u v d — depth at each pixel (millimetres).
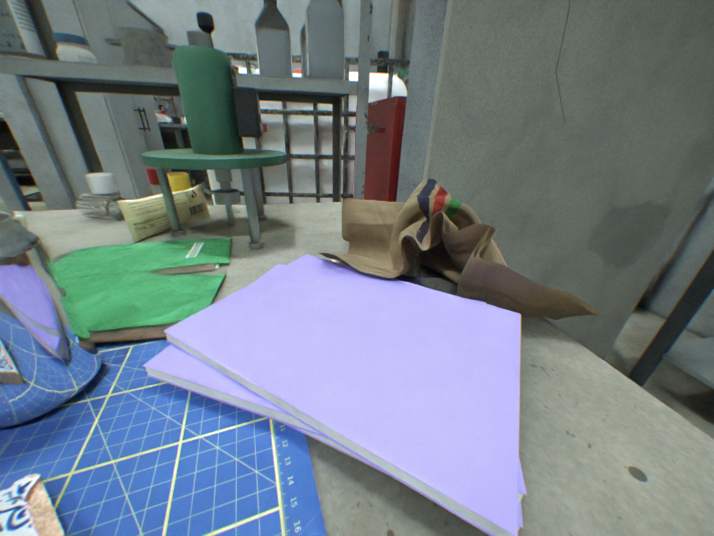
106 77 627
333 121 1123
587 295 929
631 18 559
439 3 514
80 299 277
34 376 157
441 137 579
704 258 1366
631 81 620
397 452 131
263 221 540
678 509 139
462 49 515
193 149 399
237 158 356
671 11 571
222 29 4194
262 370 172
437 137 578
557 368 221
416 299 252
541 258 803
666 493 145
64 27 1671
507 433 142
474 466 127
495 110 580
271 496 137
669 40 597
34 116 1783
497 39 521
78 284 302
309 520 129
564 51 558
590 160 690
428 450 132
